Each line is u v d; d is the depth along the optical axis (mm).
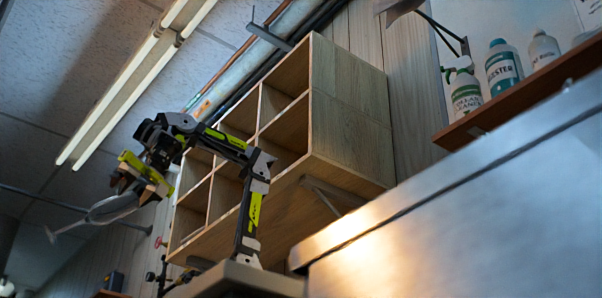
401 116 1925
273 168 1924
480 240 726
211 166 2537
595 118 660
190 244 2087
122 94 2702
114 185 3690
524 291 653
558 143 687
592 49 1229
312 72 1799
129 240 3769
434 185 817
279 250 2123
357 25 2385
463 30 1832
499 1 1748
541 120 711
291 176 1713
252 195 1528
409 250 819
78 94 3121
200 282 1099
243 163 1561
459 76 1601
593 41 1216
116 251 3903
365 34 2307
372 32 2269
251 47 2721
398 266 826
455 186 793
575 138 671
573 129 678
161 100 3152
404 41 2070
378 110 1932
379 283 845
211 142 1634
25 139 3457
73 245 4603
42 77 3014
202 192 2258
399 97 1972
